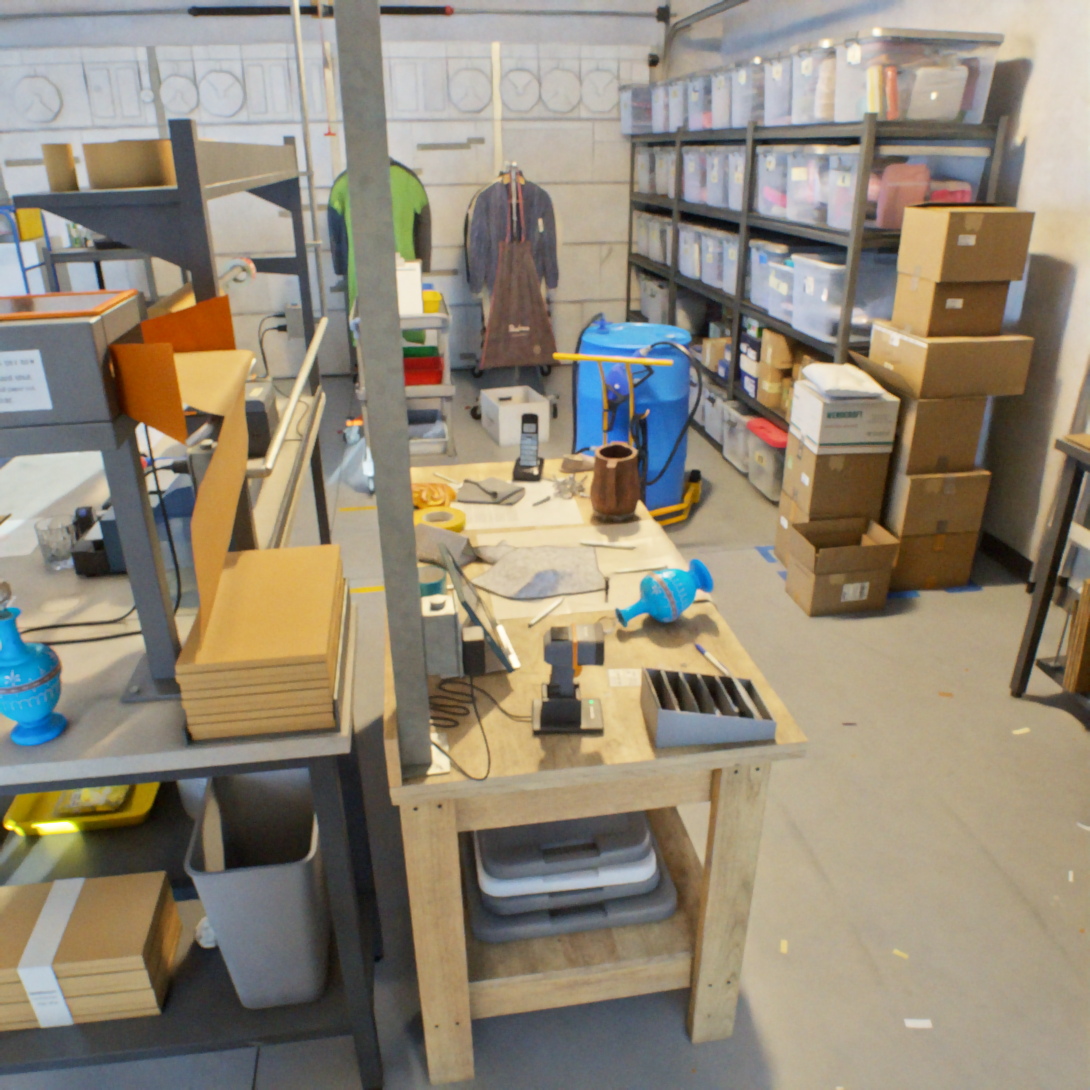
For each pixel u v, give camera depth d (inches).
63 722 50.46
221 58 235.13
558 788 57.78
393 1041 69.96
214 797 64.28
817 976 75.27
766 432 170.81
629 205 265.25
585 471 101.73
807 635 128.80
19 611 47.33
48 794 84.29
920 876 85.61
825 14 193.67
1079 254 126.16
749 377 182.86
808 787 98.11
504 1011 66.33
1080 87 122.49
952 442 133.10
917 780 98.87
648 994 73.92
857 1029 70.44
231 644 49.36
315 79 241.14
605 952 66.87
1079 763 100.97
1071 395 130.39
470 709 59.03
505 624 69.52
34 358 41.68
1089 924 79.49
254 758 49.67
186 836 79.45
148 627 53.16
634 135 255.64
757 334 180.53
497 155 257.47
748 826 60.08
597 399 153.67
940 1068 67.04
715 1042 69.68
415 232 213.43
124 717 51.60
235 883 56.66
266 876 56.79
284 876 57.04
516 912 68.84
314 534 163.69
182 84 235.60
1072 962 75.71
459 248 267.09
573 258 273.84
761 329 180.19
